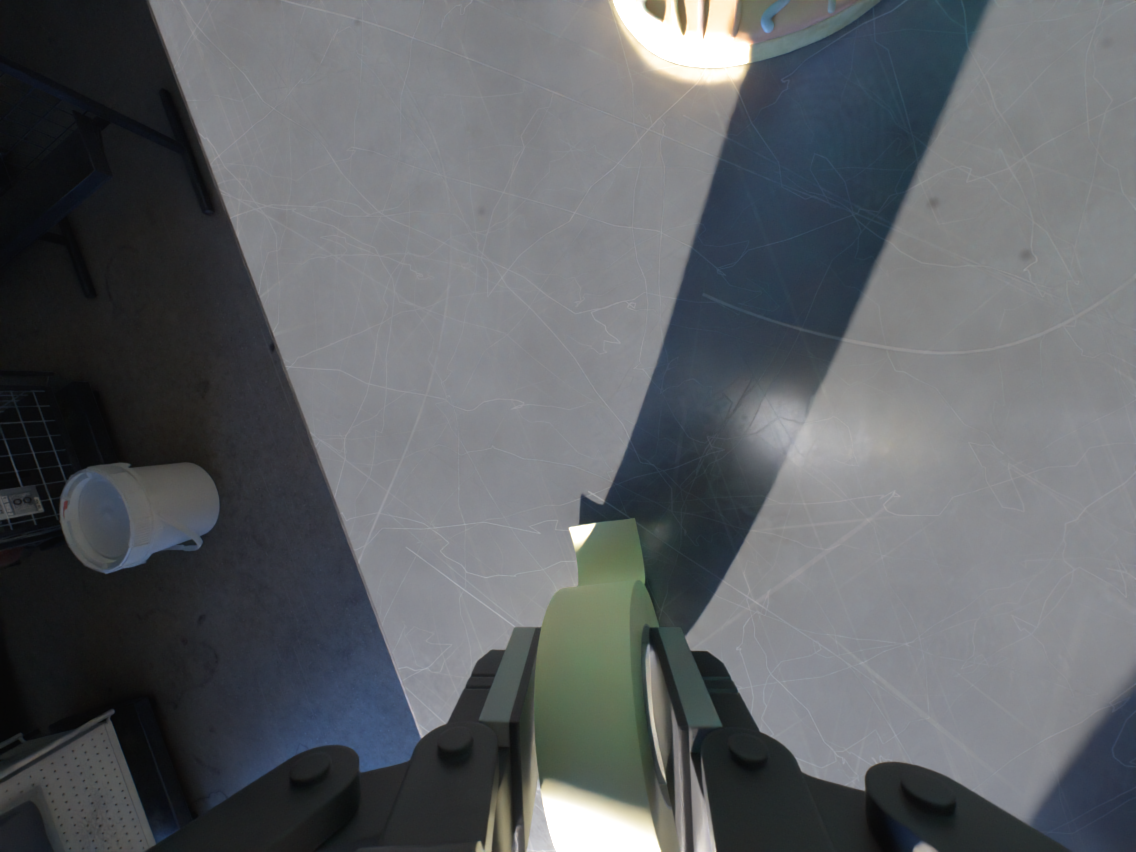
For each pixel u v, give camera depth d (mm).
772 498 117
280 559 1470
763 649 121
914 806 52
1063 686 103
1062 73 94
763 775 58
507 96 126
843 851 53
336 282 147
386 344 144
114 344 1587
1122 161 92
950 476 106
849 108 104
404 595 151
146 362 1552
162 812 1642
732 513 120
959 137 99
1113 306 95
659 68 114
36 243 1648
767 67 108
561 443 131
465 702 85
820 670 118
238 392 1452
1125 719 101
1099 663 101
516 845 73
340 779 61
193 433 1523
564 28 120
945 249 102
